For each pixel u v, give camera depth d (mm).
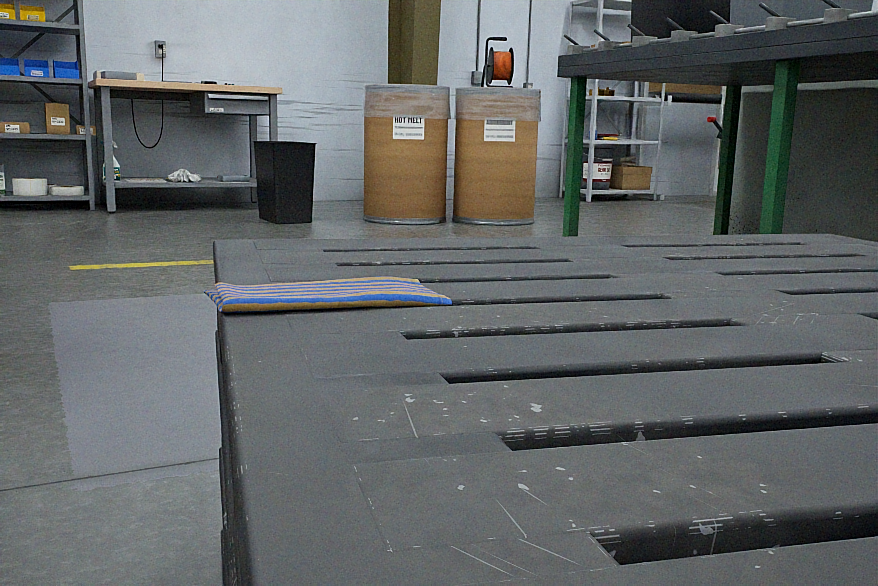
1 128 5509
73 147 6112
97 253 3937
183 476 1490
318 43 6735
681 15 3306
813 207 3822
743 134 4164
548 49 7640
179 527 1304
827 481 406
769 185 2723
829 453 442
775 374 584
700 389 545
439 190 5503
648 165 8356
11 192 5819
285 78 6672
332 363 583
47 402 1863
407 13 6831
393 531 343
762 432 470
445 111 5457
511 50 5574
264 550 327
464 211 5584
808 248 1247
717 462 425
